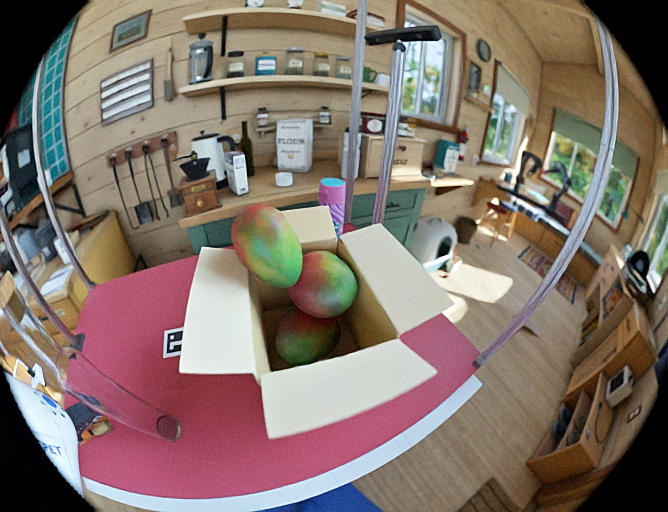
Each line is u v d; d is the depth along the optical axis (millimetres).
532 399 783
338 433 248
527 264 1954
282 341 290
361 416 271
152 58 422
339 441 237
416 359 177
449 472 573
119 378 229
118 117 491
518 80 1390
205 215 600
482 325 1328
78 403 84
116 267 685
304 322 310
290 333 295
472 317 1394
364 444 233
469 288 1644
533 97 1683
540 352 1055
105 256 600
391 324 230
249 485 161
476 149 1725
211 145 663
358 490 551
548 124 1828
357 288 294
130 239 845
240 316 219
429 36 222
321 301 280
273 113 898
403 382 154
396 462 668
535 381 881
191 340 171
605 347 508
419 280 261
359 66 434
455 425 789
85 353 226
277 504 144
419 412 271
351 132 554
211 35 508
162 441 174
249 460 196
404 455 695
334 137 1119
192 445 190
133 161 666
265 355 273
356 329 354
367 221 964
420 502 462
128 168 667
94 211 636
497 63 1143
